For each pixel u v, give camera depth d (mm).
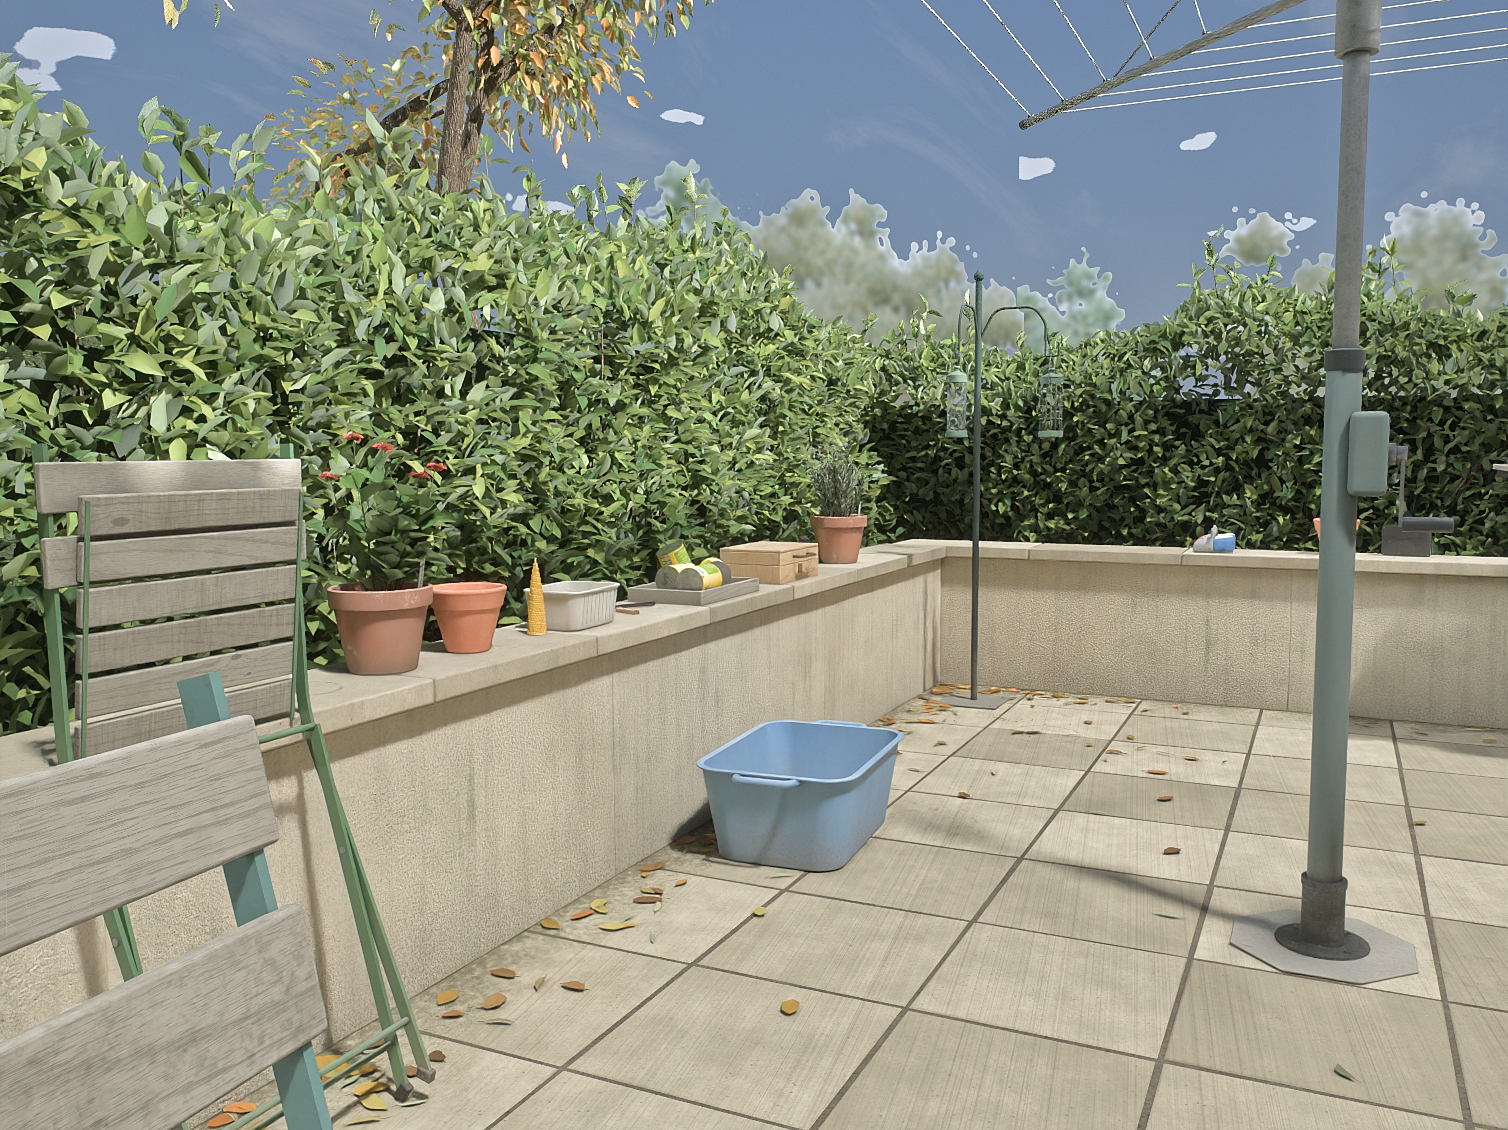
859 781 2704
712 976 2151
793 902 2503
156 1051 469
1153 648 4445
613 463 3429
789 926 2377
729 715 3125
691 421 3629
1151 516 4793
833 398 4751
